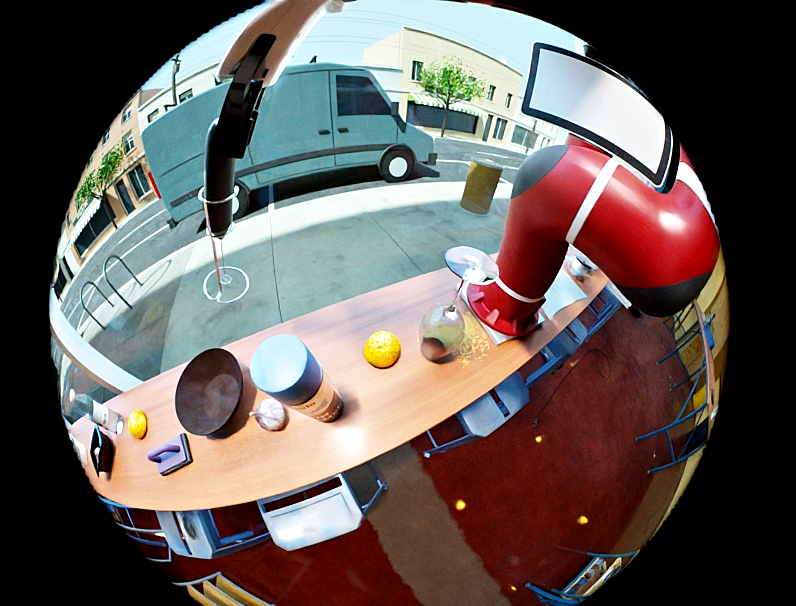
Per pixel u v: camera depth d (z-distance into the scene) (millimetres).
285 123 2133
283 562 647
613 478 842
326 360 388
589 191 134
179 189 1922
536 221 233
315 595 516
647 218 89
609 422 1163
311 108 2113
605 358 1567
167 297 1827
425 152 3544
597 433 1126
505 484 1008
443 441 1201
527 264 316
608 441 1061
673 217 61
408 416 333
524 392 659
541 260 296
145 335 1475
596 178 121
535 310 426
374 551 774
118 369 293
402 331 435
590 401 1307
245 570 524
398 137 3089
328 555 732
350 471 1073
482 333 440
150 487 164
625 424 1114
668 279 85
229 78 63
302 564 664
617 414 1192
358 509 442
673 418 932
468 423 600
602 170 112
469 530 844
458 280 538
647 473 700
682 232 54
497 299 411
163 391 302
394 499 982
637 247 109
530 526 797
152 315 1648
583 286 579
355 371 378
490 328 428
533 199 209
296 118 2147
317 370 202
